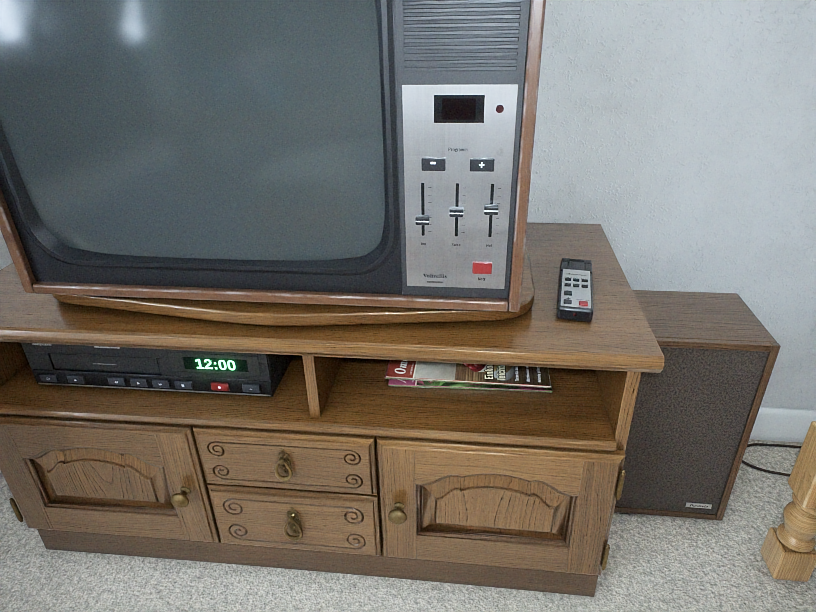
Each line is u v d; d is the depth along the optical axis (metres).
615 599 1.086
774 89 1.088
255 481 1.015
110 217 0.826
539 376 1.021
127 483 1.055
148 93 0.729
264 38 0.685
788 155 1.140
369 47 0.682
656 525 1.229
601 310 0.909
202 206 0.797
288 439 0.961
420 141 0.718
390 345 0.836
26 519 1.134
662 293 1.197
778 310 1.296
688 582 1.114
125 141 0.763
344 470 0.977
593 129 1.156
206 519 1.077
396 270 0.811
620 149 1.169
